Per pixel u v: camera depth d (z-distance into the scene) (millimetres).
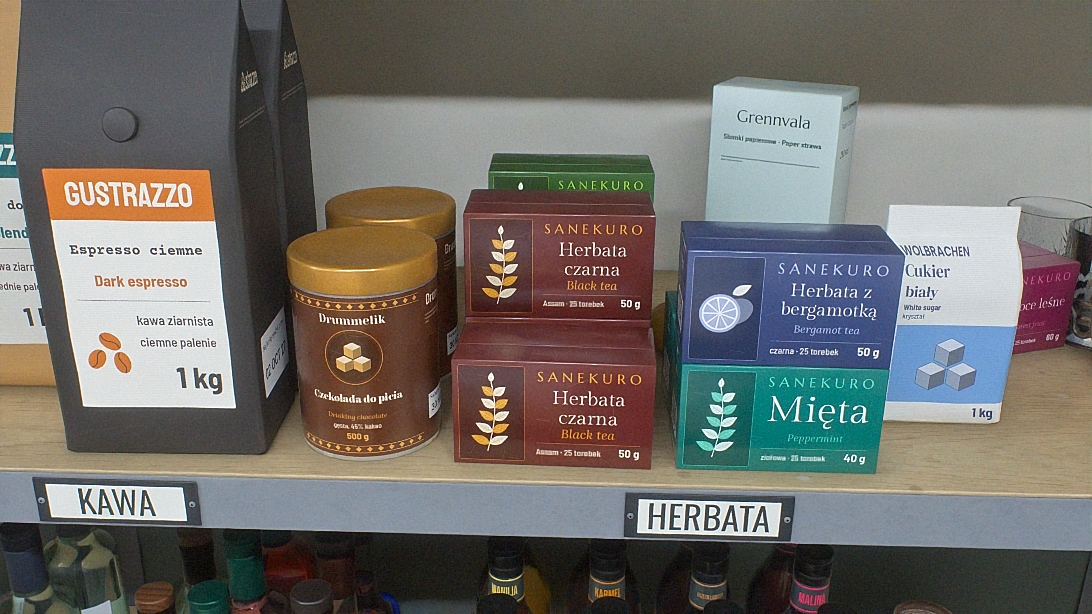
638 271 744
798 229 698
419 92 1051
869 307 663
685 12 1013
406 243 721
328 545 858
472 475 702
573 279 747
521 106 1052
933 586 1241
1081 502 684
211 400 705
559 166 863
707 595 877
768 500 690
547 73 1039
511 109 1053
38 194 653
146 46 648
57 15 652
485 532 709
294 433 756
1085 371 867
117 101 643
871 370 679
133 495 705
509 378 692
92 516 713
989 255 739
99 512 711
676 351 724
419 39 1032
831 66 1027
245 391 701
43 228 661
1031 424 777
